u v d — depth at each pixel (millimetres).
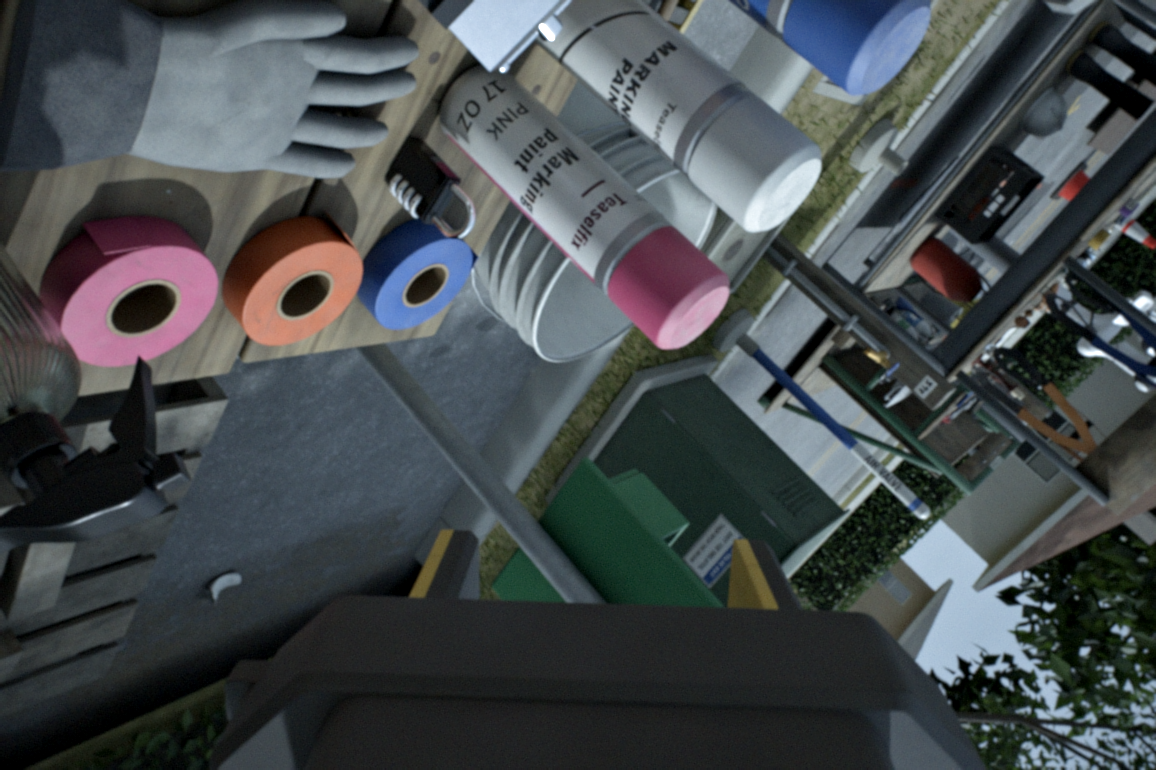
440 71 669
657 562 1209
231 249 652
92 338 580
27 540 440
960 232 4543
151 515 448
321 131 593
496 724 132
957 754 140
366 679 137
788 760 126
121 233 558
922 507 3571
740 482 3437
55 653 2181
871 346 3271
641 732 131
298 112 571
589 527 1264
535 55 728
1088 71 4284
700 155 574
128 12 464
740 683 138
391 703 135
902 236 4583
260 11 510
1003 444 6199
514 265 1068
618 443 3680
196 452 2027
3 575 1789
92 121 487
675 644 148
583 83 632
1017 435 7126
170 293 608
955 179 4412
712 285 605
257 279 648
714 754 127
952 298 4838
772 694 137
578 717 134
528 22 437
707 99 572
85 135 491
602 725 132
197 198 599
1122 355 4166
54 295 554
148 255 563
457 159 754
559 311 1272
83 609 2131
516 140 655
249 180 618
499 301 1113
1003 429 6706
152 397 468
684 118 576
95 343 584
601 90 616
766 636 151
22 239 533
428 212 690
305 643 150
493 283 1106
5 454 438
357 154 671
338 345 825
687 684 138
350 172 679
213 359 722
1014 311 4317
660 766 125
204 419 1937
